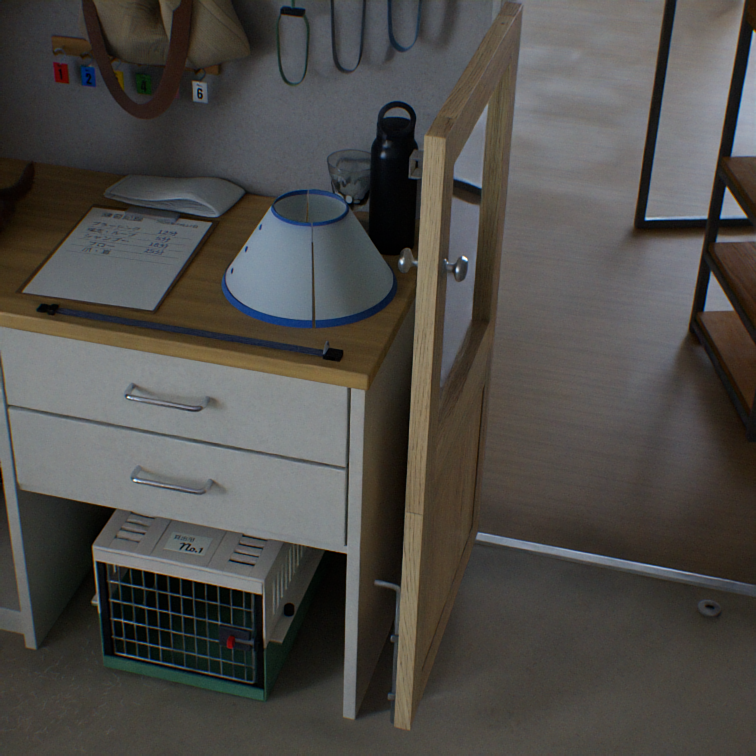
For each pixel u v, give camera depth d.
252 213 2.529
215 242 2.438
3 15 2.534
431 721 2.537
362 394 2.165
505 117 2.316
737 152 4.540
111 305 2.253
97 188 2.588
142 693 2.569
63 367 2.284
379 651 2.653
